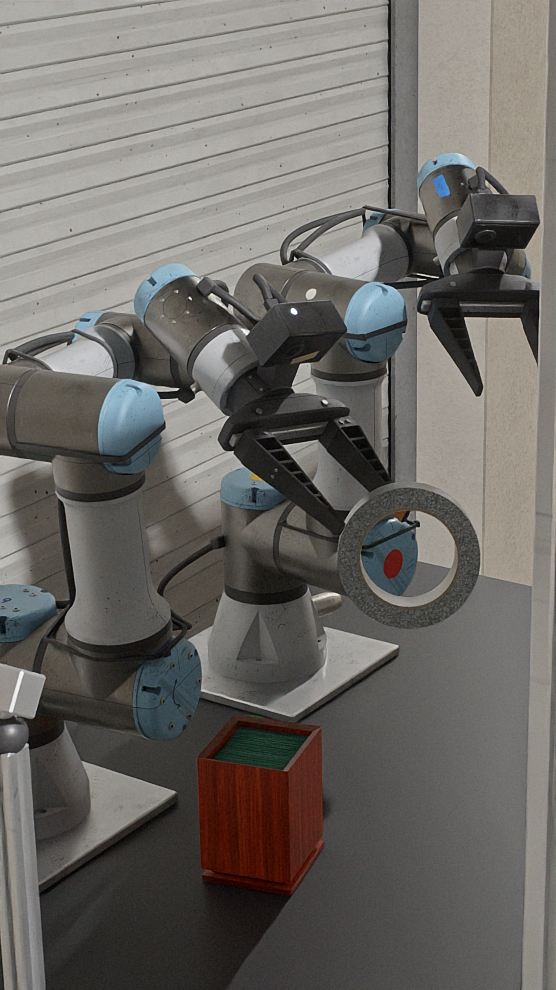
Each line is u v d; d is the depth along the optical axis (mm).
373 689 2016
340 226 3019
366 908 1613
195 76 2634
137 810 1758
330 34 2907
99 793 1790
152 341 1733
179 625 1651
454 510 1505
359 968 1530
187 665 1648
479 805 1776
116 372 1711
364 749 1887
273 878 1630
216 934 1580
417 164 3158
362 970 1527
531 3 3112
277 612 2005
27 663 1656
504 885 1643
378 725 1936
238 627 2012
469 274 1831
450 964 1532
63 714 1660
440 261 1878
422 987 1503
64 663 1641
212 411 2810
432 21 3071
